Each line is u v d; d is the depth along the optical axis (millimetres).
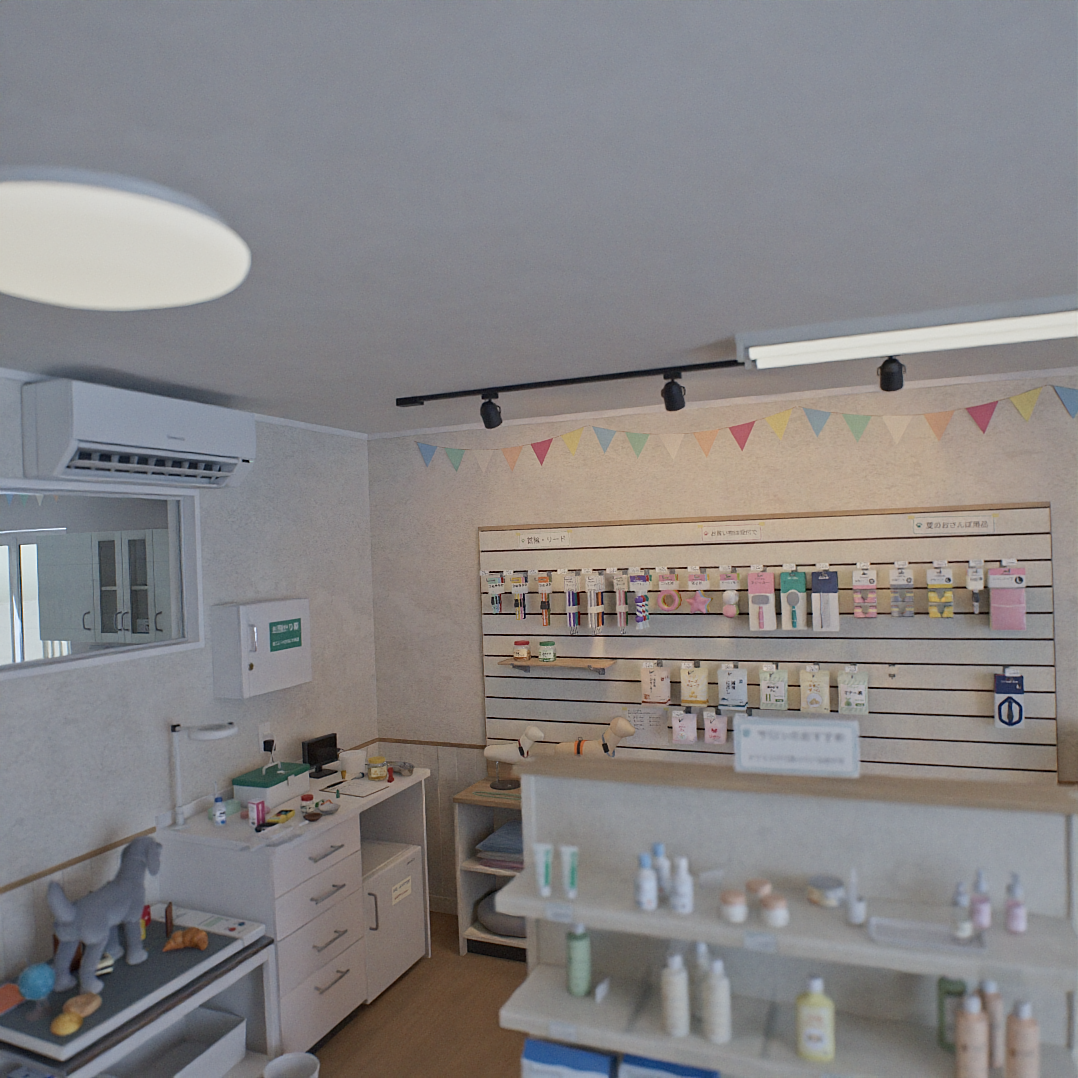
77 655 2771
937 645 3263
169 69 995
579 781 2003
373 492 4301
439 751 4166
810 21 946
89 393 2529
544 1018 1799
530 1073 1844
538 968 2017
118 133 1142
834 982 1779
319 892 2991
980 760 3207
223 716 3318
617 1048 1730
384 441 4271
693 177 1363
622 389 3289
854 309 2207
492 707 4026
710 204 1477
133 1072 2636
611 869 1960
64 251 1301
